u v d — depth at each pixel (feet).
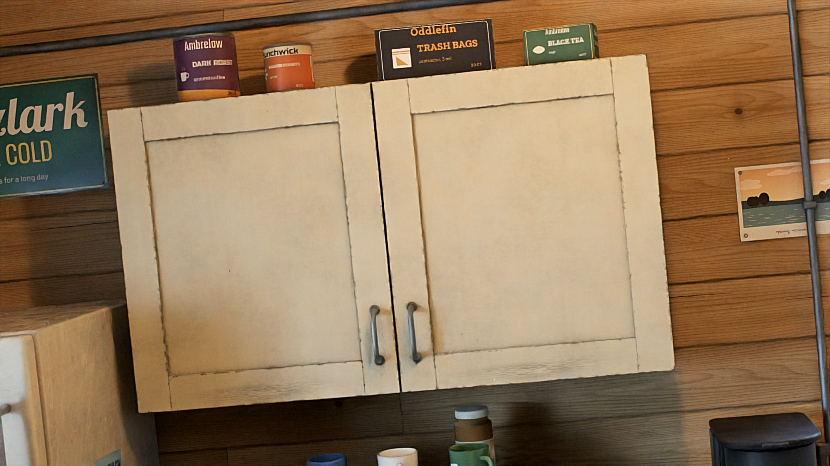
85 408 8.003
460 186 8.259
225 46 8.681
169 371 8.491
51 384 7.491
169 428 9.495
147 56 9.394
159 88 9.395
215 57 8.631
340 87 8.279
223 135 8.391
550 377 8.229
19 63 9.488
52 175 9.493
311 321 8.387
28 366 7.188
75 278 9.515
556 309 8.233
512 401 9.246
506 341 8.272
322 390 8.373
